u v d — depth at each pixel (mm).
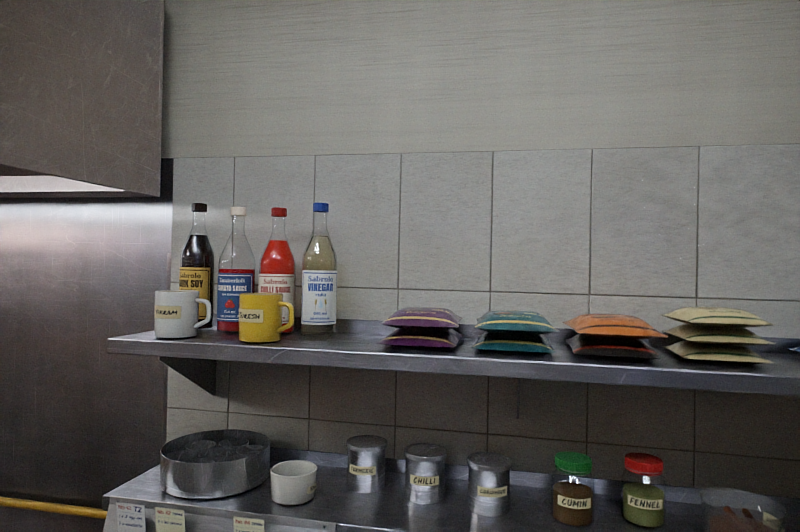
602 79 1113
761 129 1052
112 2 1110
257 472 1085
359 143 1217
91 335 1351
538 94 1138
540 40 1139
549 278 1124
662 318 1079
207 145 1294
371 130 1211
